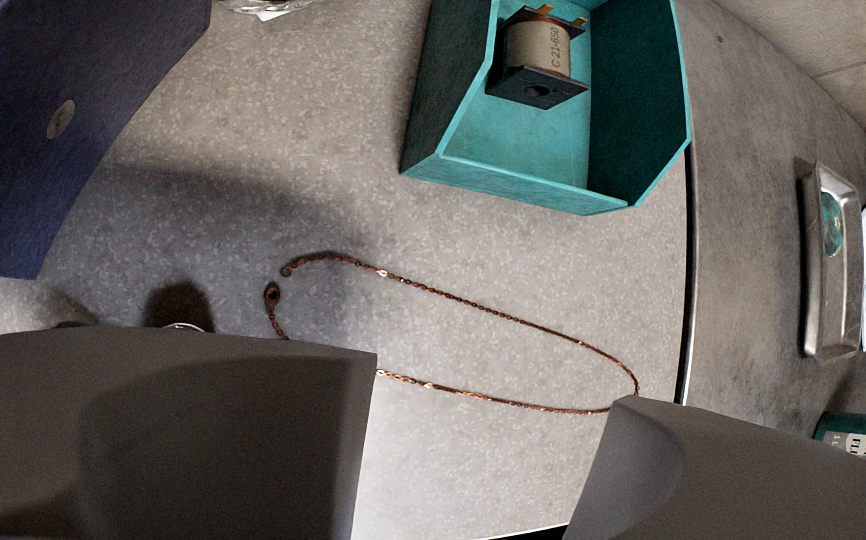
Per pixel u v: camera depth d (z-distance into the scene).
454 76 0.188
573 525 0.060
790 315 0.358
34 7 0.068
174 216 0.191
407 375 0.225
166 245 0.189
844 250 0.418
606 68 0.263
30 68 0.082
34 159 0.114
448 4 0.215
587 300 0.267
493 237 0.246
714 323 0.310
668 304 0.292
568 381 0.259
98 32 0.104
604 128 0.259
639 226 0.286
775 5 0.338
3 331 0.154
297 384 0.058
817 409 0.392
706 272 0.309
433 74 0.213
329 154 0.218
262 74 0.207
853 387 0.448
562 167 0.261
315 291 0.212
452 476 0.230
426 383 0.228
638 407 0.057
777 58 0.401
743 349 0.324
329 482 0.067
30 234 0.139
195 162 0.195
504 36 0.237
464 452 0.233
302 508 0.062
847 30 0.330
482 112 0.245
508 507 0.241
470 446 0.235
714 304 0.311
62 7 0.077
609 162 0.252
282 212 0.209
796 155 0.385
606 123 0.258
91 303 0.174
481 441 0.237
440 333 0.233
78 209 0.174
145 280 0.185
